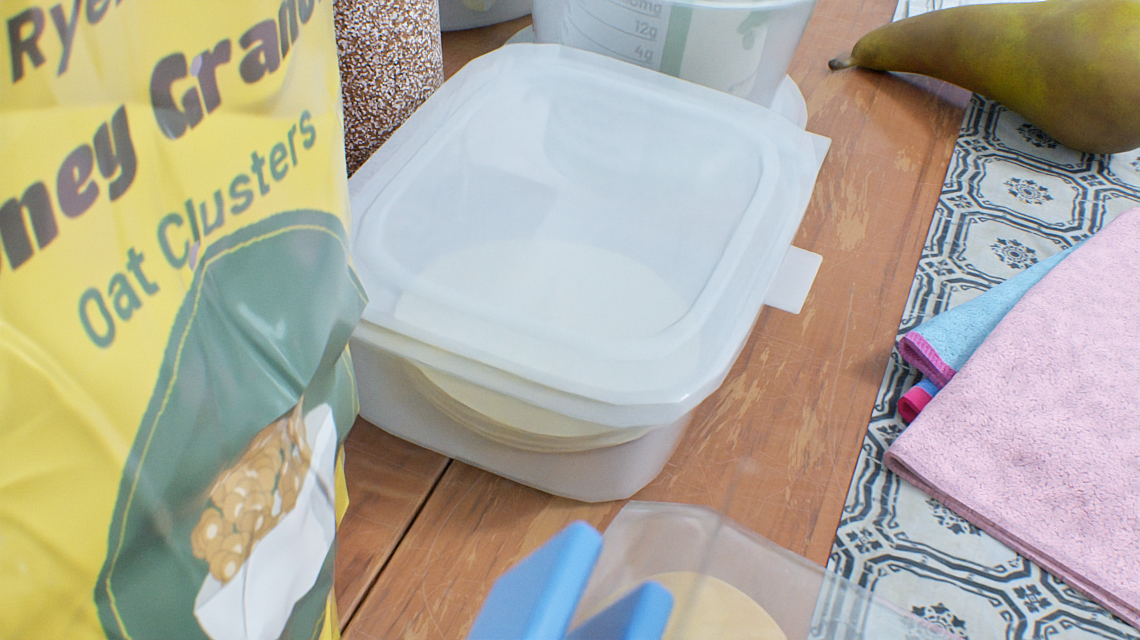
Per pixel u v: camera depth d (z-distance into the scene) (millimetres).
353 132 465
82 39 198
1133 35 539
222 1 229
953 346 448
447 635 354
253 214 248
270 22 240
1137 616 388
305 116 260
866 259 506
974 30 578
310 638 299
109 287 217
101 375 213
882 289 493
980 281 504
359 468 394
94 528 222
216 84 234
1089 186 565
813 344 464
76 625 232
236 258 248
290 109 254
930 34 591
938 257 512
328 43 275
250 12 235
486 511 388
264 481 264
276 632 280
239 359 248
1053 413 425
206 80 231
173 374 228
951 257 513
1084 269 473
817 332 470
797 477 416
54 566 219
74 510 218
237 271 249
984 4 585
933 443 420
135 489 227
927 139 577
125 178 218
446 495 390
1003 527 405
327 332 272
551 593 102
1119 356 441
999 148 578
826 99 591
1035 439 419
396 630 353
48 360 202
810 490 412
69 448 213
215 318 243
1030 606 389
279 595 280
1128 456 414
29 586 216
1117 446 416
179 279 231
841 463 423
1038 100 562
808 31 636
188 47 225
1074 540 402
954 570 395
